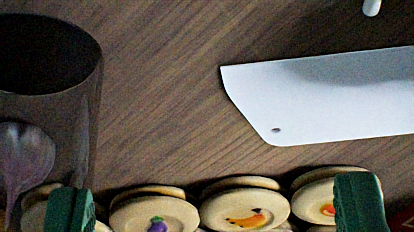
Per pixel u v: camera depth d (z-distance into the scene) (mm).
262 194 748
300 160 740
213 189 759
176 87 657
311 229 806
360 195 281
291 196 767
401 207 807
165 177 754
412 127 704
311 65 638
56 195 291
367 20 606
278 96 666
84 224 282
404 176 766
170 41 616
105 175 748
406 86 662
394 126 702
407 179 770
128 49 621
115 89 656
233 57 632
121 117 684
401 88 663
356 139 719
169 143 714
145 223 774
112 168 740
